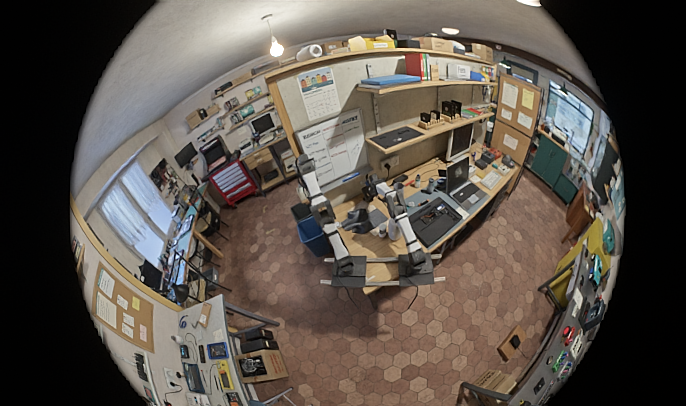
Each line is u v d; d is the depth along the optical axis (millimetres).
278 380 1048
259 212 2801
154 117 1114
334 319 1479
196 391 312
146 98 505
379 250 1043
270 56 2030
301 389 983
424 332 1212
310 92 788
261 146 2485
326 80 778
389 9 927
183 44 340
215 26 402
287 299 1694
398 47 794
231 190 2802
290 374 1102
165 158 1865
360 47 728
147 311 463
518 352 646
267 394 912
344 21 1301
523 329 787
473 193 1143
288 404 845
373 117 1046
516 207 1763
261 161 2620
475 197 1112
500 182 1169
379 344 1236
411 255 801
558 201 1473
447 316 1247
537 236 1357
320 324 1461
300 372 1119
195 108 1897
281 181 3051
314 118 893
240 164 2598
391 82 709
